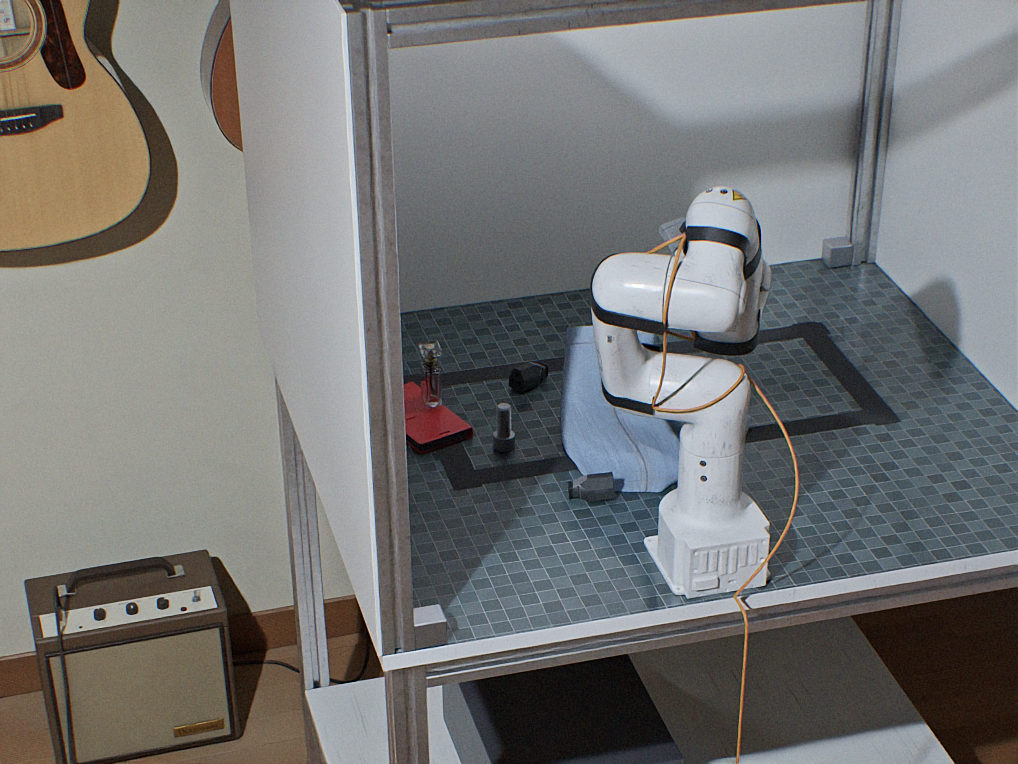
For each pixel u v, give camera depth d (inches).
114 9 124.83
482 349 120.12
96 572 139.86
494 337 121.36
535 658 98.37
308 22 85.45
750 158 124.65
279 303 110.28
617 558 101.87
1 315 133.62
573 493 106.07
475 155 119.57
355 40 78.33
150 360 138.64
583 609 98.25
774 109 123.23
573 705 123.46
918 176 121.43
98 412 139.63
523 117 119.06
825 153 125.88
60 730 139.57
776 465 109.17
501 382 116.82
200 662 140.03
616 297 88.76
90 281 134.17
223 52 121.84
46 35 118.20
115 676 138.56
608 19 80.67
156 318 137.05
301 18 87.12
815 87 123.15
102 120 121.81
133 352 137.93
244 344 140.10
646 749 119.98
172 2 125.66
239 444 144.33
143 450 142.30
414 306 124.03
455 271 123.46
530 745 120.33
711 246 88.05
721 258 87.94
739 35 119.89
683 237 88.52
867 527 104.12
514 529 104.10
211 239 135.09
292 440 124.45
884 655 153.62
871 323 122.65
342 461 96.33
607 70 118.85
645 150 122.41
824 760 129.08
